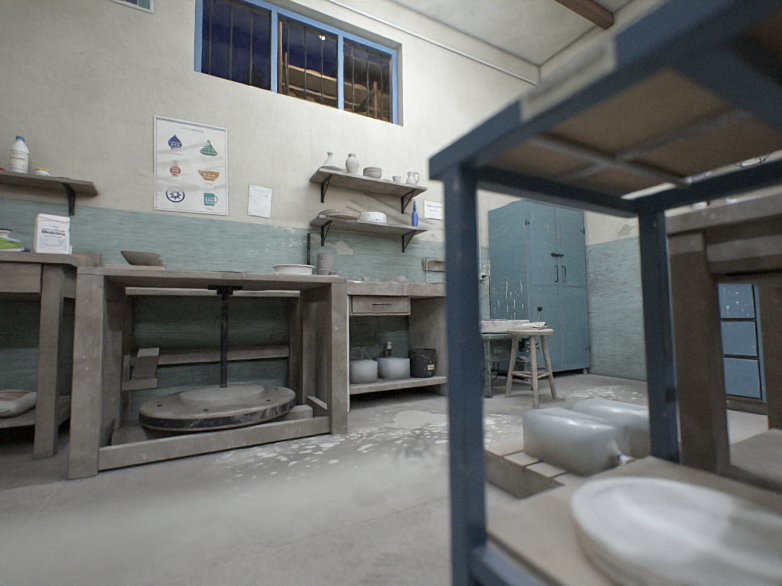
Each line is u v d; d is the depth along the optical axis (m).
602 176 0.744
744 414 2.087
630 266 3.258
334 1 2.995
